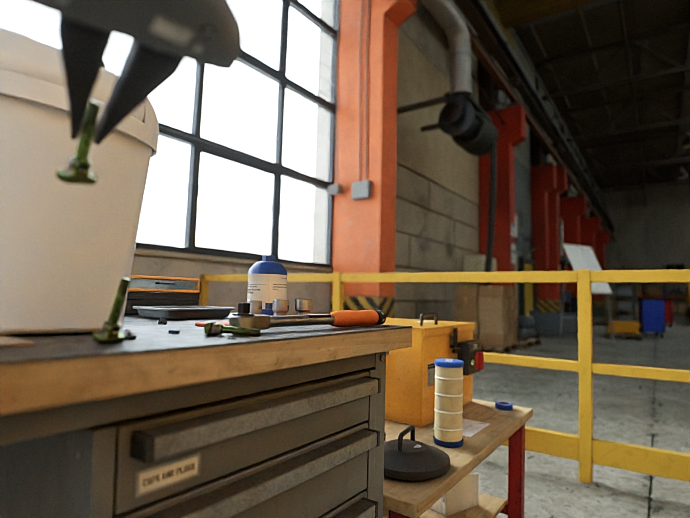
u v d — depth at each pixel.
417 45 8.413
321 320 0.707
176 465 0.464
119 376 0.386
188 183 4.263
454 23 6.433
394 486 0.941
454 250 9.555
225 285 4.528
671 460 1.972
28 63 0.463
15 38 0.469
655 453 2.013
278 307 0.806
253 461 0.553
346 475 0.713
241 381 0.549
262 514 0.562
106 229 0.541
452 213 9.533
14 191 0.458
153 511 0.441
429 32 8.909
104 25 0.240
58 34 0.245
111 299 0.550
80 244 0.512
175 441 0.433
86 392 0.362
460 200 9.945
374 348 0.729
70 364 0.353
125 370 0.390
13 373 0.320
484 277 2.587
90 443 0.401
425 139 8.542
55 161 0.487
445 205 9.235
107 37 0.252
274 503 0.580
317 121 6.365
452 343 1.564
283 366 0.554
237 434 0.497
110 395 0.378
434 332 1.456
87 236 0.519
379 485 0.803
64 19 0.238
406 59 8.011
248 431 0.510
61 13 0.228
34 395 0.331
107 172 0.538
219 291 4.464
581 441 2.199
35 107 0.471
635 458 2.058
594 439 2.185
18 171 0.461
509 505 1.597
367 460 0.768
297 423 0.622
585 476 2.172
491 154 7.471
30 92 0.460
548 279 2.374
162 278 1.011
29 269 0.469
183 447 0.440
